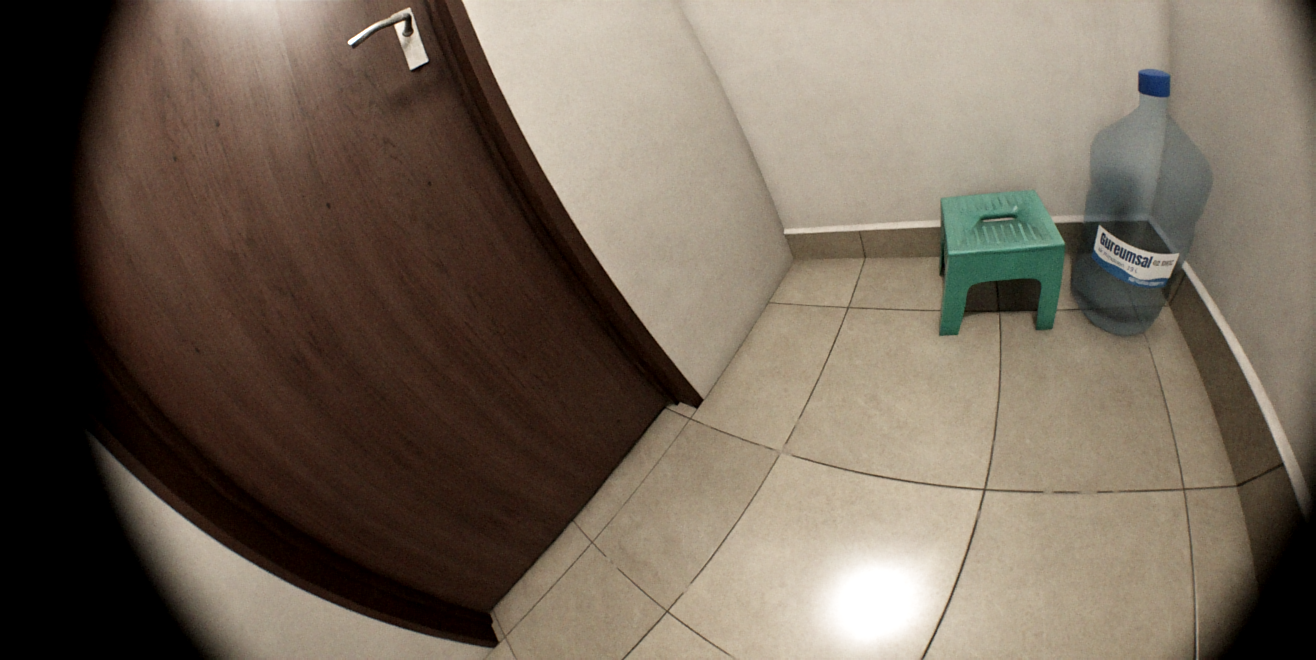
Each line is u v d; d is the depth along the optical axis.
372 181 0.297
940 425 0.416
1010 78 0.387
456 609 0.213
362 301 0.283
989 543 0.196
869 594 0.231
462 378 0.415
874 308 0.733
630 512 0.519
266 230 0.135
